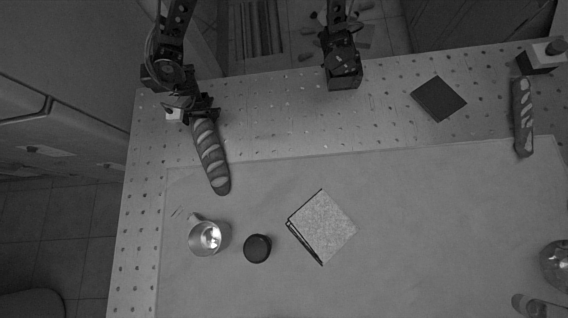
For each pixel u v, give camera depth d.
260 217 0.617
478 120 0.620
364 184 0.609
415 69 0.682
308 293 0.555
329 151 0.645
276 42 1.847
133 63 0.861
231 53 1.876
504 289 0.513
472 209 0.563
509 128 0.605
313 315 0.542
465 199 0.571
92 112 0.670
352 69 0.597
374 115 0.658
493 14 0.976
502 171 0.579
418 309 0.521
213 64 1.521
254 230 0.610
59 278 1.539
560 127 0.591
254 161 0.662
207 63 1.395
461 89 0.649
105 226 1.600
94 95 0.682
